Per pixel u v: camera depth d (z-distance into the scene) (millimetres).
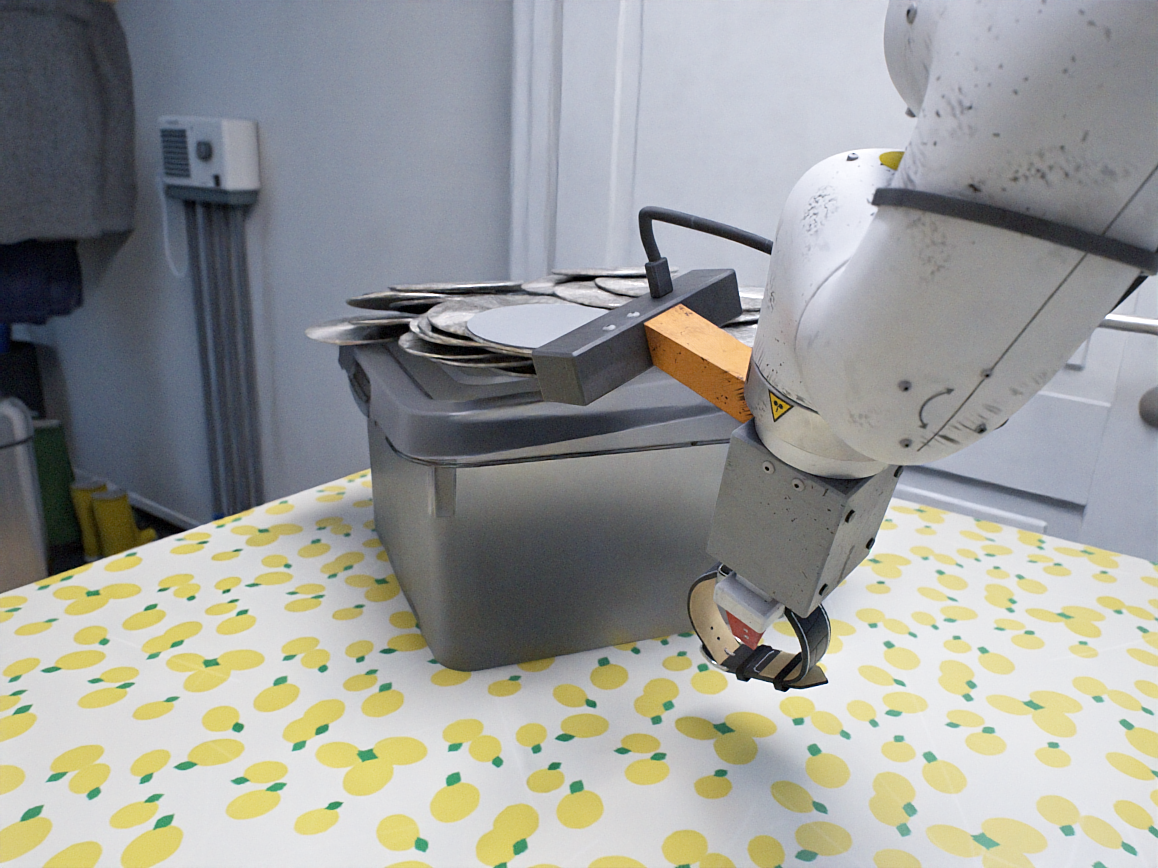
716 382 401
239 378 2239
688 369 409
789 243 318
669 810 441
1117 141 216
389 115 1794
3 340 2856
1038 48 213
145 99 2261
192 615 600
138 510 2746
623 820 433
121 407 2704
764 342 347
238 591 634
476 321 500
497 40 1601
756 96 1148
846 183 303
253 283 2182
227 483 2356
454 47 1660
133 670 536
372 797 440
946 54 234
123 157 2331
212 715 497
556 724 503
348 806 434
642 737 495
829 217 301
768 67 1130
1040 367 262
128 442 2730
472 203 1723
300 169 1985
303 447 2221
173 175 2103
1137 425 954
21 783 439
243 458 2299
